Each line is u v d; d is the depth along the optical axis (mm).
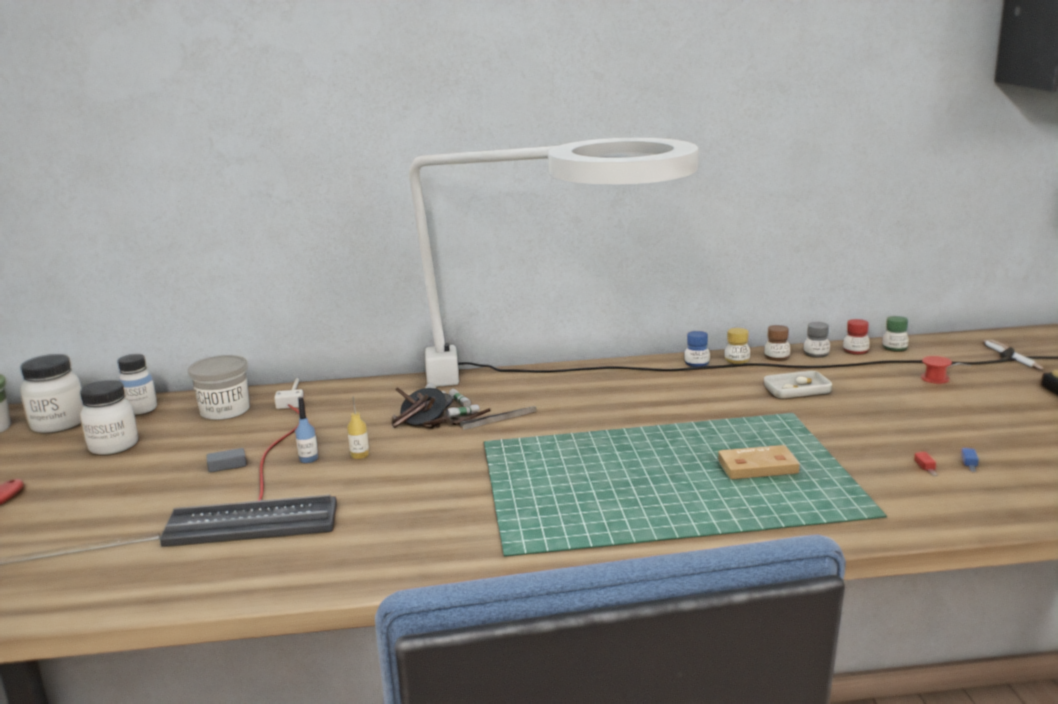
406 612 838
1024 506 1165
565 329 1672
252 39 1465
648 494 1225
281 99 1498
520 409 1475
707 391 1527
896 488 1219
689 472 1275
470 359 1673
